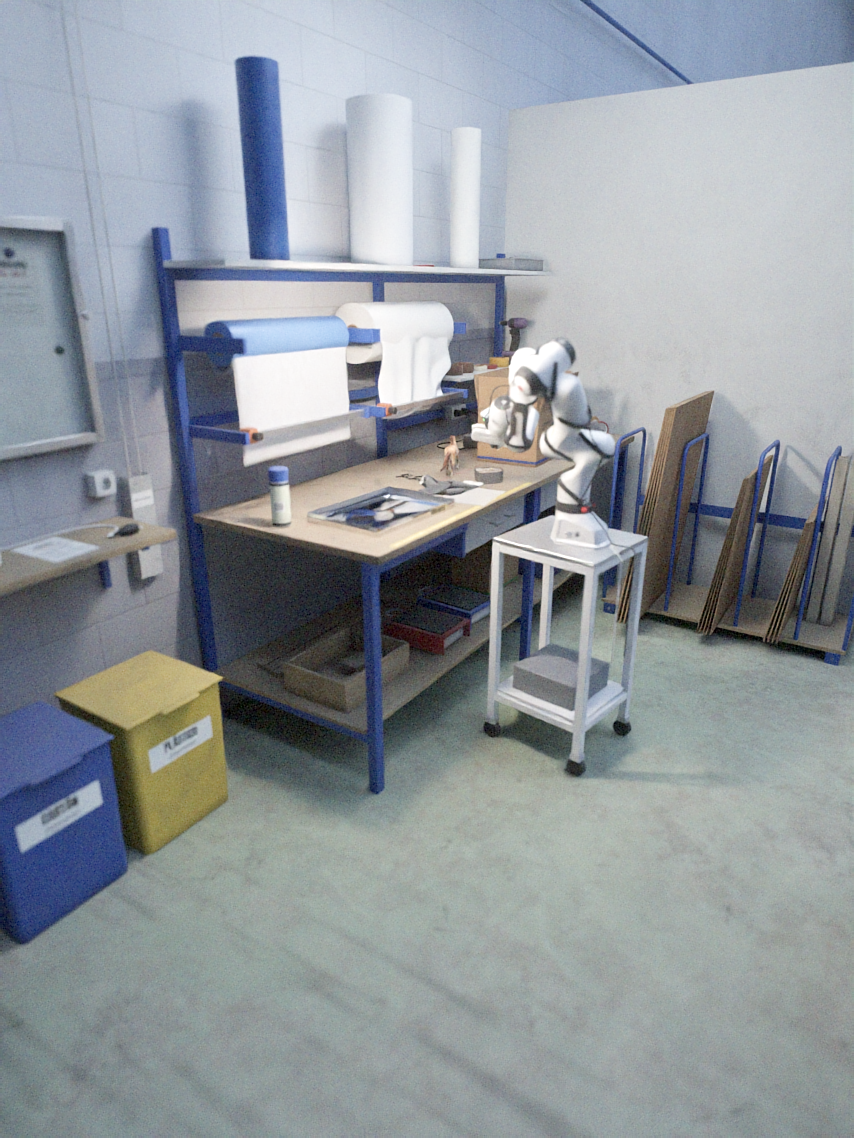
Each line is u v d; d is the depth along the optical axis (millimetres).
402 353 3185
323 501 2900
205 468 2826
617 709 3171
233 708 3183
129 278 2414
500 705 3203
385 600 3589
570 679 2761
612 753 2871
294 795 2636
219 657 3078
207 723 2441
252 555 3125
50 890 2064
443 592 3465
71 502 2395
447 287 3957
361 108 2836
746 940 2047
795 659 3596
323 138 3007
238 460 2958
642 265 3988
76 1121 1603
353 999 1878
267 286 2910
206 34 2477
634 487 4376
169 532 2374
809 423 3776
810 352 3681
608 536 2564
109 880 2232
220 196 2647
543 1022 1819
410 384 3254
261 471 3075
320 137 2992
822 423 3744
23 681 2375
